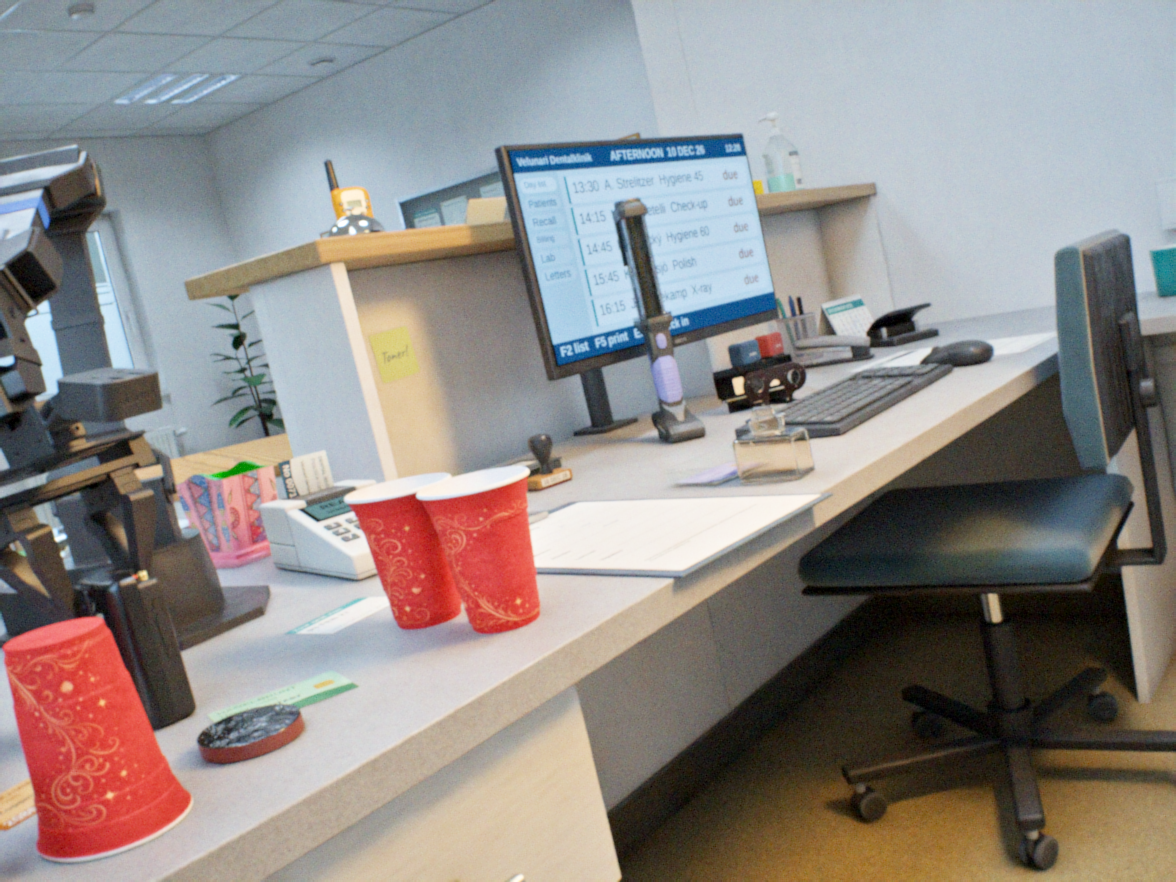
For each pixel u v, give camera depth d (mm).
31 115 6069
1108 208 2211
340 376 1318
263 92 6758
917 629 2556
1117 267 1523
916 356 1882
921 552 1558
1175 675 2009
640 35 2784
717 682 2063
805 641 2336
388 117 6477
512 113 5906
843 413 1296
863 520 1794
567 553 924
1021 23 2228
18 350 675
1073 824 1594
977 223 2382
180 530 973
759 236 1774
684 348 1964
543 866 690
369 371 1309
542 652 684
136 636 673
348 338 1293
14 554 673
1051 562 1442
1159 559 1538
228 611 943
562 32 5588
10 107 5799
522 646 705
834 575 1620
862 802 1734
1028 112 2263
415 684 673
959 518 1686
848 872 1610
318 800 541
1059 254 1374
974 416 1296
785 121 2599
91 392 629
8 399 663
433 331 1587
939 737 1986
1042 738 1704
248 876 506
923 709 2000
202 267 7487
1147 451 1521
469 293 1653
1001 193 2336
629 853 1797
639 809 1828
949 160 2387
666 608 782
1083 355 1384
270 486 1232
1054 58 2205
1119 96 2147
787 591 2299
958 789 1783
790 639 2288
